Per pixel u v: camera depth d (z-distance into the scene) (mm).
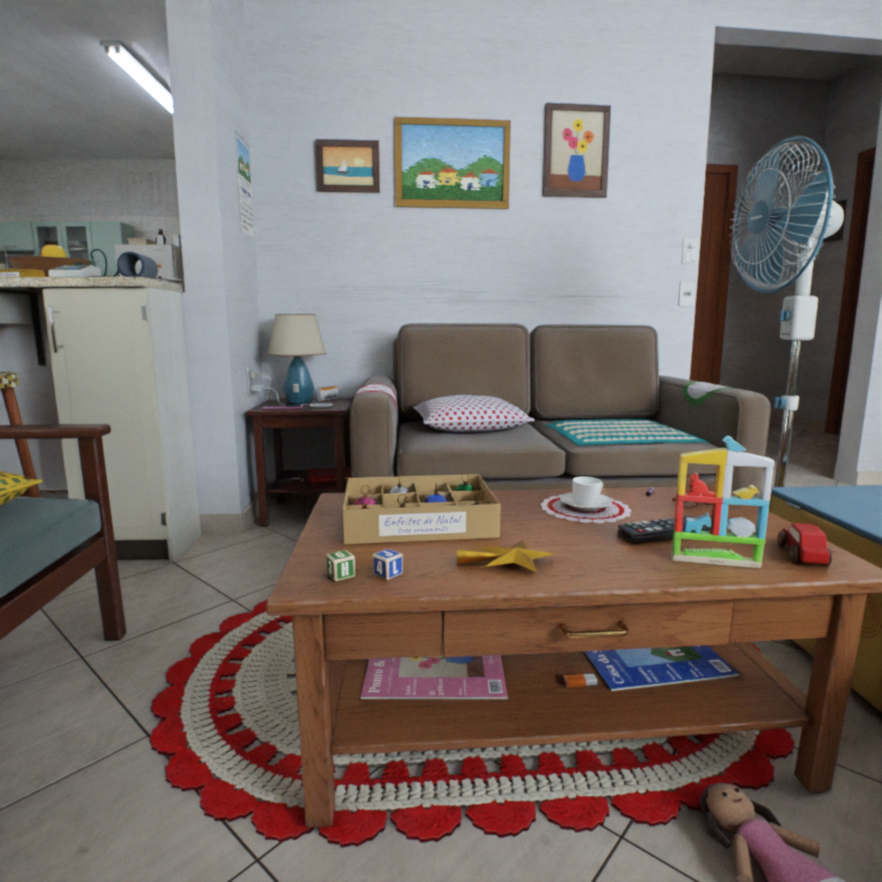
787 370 4859
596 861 866
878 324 2809
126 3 3394
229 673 1347
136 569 1927
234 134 2206
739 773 1028
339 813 945
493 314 2657
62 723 1163
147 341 1819
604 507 1227
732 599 901
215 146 1994
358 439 1845
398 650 879
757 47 3922
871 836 898
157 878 831
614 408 2460
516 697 1039
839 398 4419
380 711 1000
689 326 2738
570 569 915
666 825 930
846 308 4305
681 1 2449
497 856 876
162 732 1131
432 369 2377
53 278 1744
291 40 2367
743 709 1001
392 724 966
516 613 877
